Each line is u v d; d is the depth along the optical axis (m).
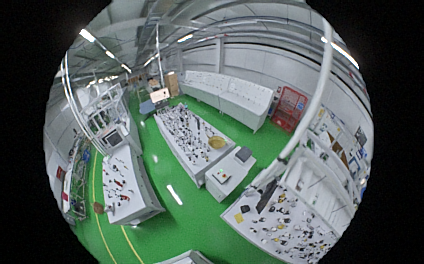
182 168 2.435
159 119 2.513
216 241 1.152
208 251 0.967
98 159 2.227
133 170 1.388
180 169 2.411
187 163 1.563
